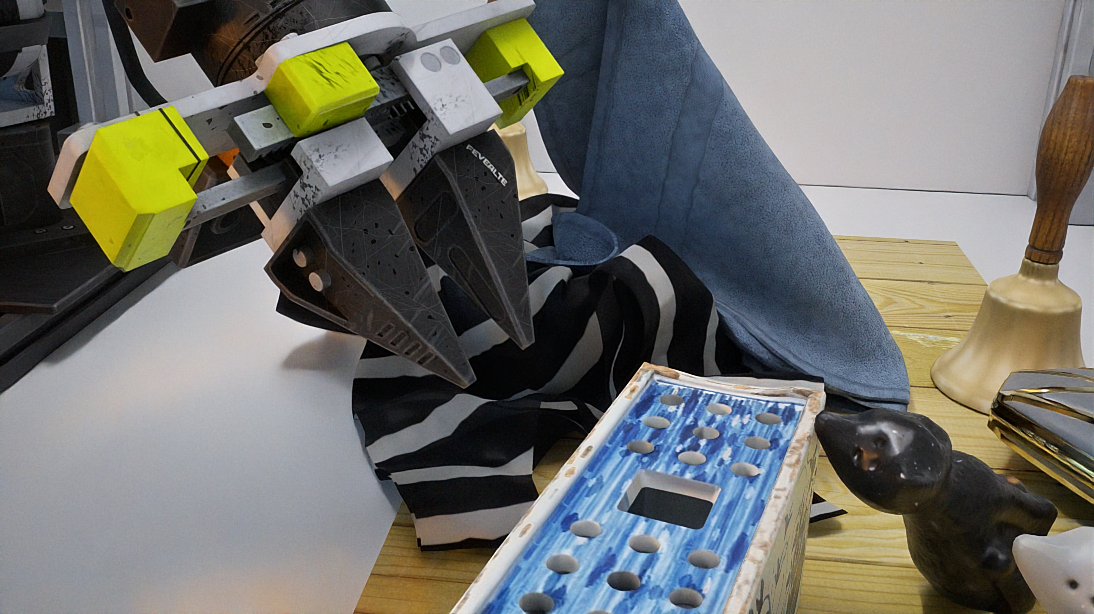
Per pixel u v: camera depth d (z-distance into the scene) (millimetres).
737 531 283
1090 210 813
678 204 522
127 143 237
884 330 527
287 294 295
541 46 351
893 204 862
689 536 281
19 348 548
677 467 313
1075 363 522
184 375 551
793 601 360
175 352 577
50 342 568
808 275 509
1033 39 847
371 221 283
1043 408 442
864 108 882
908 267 717
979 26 848
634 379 360
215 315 625
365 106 281
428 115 299
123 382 542
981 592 362
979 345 534
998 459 483
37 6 594
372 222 283
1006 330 521
